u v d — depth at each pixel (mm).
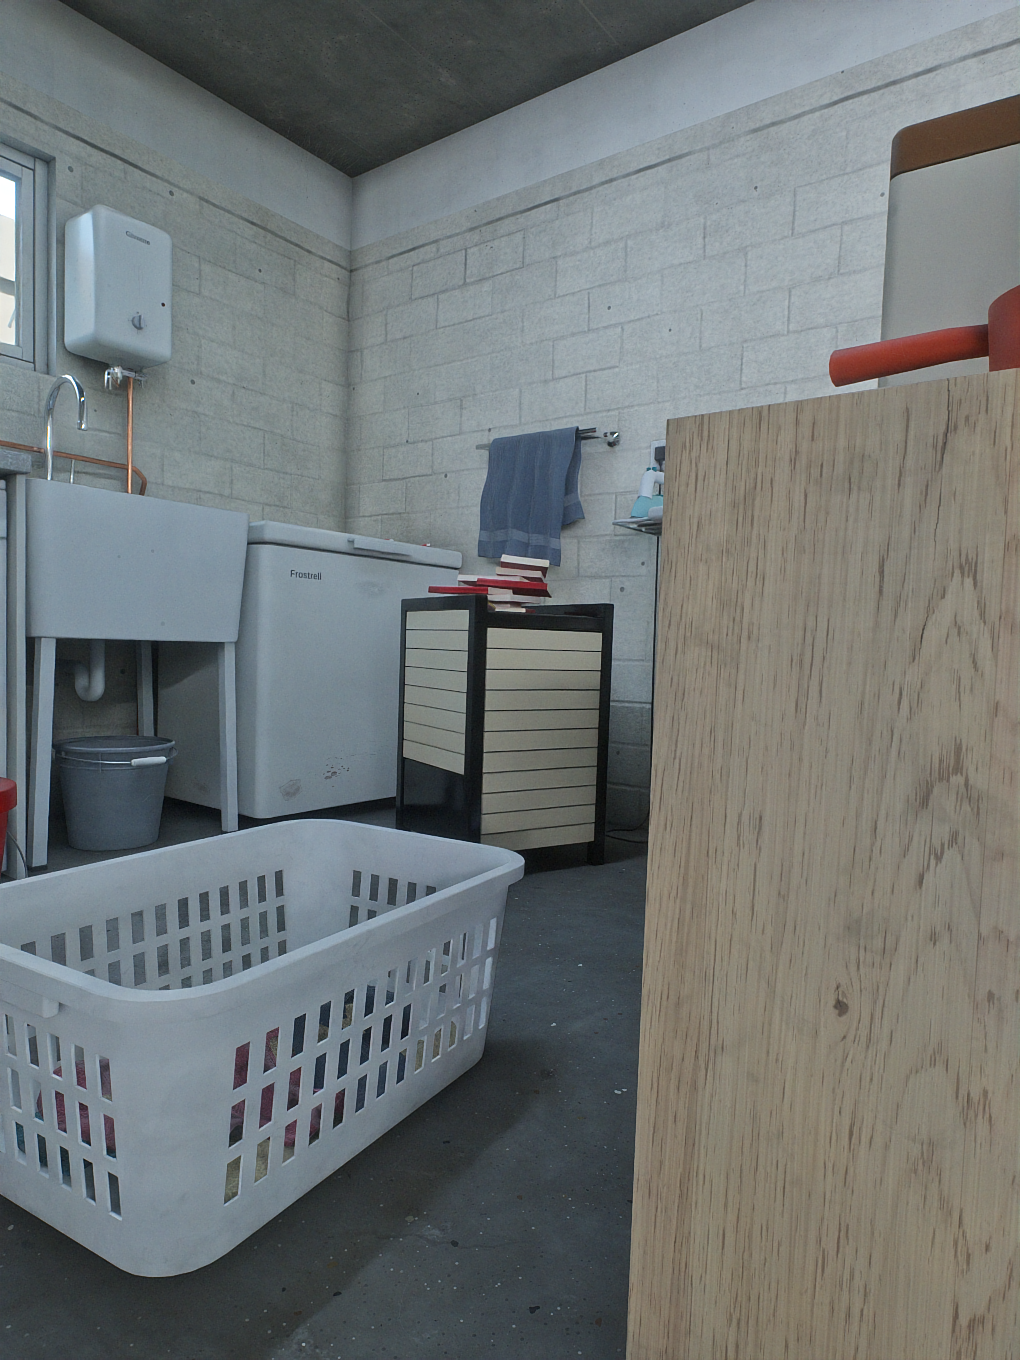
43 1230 766
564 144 2634
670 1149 449
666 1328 454
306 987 783
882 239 2089
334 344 3186
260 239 2904
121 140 2508
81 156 2421
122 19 2412
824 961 398
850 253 2135
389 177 3087
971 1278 364
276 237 2955
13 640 1806
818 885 399
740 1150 426
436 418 2982
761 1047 418
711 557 426
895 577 375
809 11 2179
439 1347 654
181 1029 678
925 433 366
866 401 380
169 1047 677
